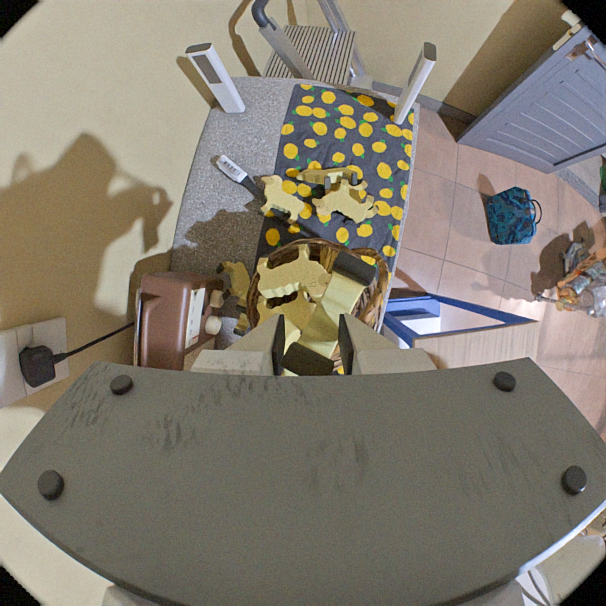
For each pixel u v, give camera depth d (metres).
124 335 0.340
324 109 0.367
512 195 0.891
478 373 0.050
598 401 1.147
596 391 1.143
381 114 0.359
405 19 0.514
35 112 0.095
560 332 1.149
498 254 1.150
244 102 0.377
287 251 0.283
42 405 0.178
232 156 0.394
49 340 0.186
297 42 0.499
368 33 0.660
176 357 0.304
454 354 0.483
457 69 0.688
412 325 1.003
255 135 0.385
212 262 0.420
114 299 0.304
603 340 1.091
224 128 0.387
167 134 0.308
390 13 0.506
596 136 0.435
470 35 0.454
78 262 0.224
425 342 0.486
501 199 0.973
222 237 0.413
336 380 0.053
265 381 0.054
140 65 0.186
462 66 0.654
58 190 0.166
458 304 0.871
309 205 0.391
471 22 0.384
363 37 0.693
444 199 1.147
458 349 0.481
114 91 0.175
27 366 0.141
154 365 0.308
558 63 0.244
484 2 0.253
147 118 0.252
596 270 0.779
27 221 0.139
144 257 0.355
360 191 0.383
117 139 0.220
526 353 0.464
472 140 1.003
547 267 1.115
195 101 0.334
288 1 0.424
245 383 0.053
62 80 0.103
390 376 0.053
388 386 0.050
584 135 0.493
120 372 0.054
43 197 0.150
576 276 0.881
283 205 0.375
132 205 0.294
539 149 0.826
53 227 0.175
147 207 0.328
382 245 0.391
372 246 0.393
